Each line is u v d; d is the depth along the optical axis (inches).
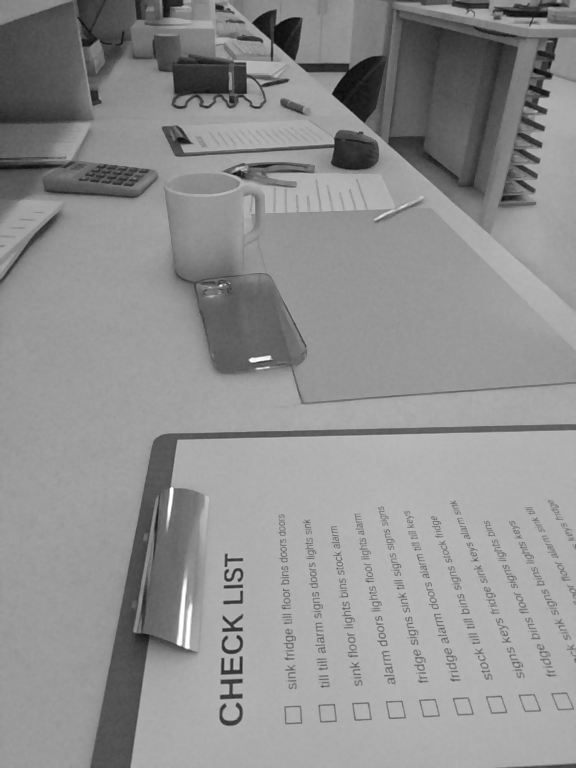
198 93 58.17
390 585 12.07
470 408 17.25
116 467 14.99
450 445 15.64
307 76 68.24
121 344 19.81
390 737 9.69
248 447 15.44
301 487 14.29
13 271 24.30
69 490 14.31
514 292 23.37
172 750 9.47
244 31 103.44
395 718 9.93
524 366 19.02
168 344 19.86
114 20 94.18
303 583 12.07
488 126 126.60
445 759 9.43
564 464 15.11
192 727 9.76
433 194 33.49
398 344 20.00
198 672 10.52
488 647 11.00
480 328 20.99
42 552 12.80
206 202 21.39
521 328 21.04
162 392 17.64
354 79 86.77
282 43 144.13
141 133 44.22
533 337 20.54
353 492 14.18
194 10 100.30
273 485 14.33
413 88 148.33
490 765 9.37
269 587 11.98
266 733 9.71
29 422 16.39
